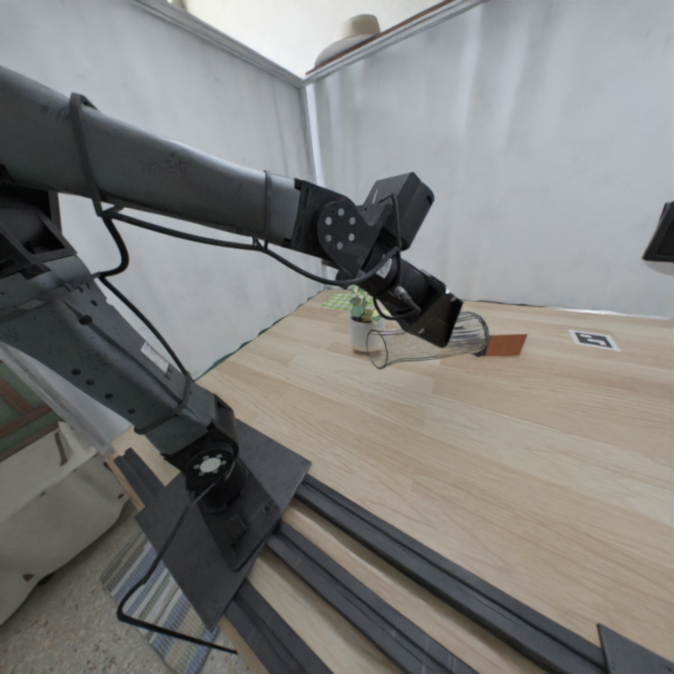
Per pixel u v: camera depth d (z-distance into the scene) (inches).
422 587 9.27
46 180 4.64
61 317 5.65
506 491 11.81
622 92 17.87
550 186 22.74
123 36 14.86
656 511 10.18
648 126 17.94
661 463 11.81
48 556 31.58
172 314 21.01
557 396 16.43
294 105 29.97
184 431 8.49
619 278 23.49
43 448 36.98
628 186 20.03
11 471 33.72
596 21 16.83
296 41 41.29
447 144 25.42
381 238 9.55
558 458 12.82
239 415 18.87
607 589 8.46
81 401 16.40
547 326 24.17
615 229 21.74
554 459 12.81
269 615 8.40
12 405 37.25
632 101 17.84
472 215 27.44
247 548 9.80
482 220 26.95
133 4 15.11
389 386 19.56
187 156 5.50
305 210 7.21
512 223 25.86
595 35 17.19
